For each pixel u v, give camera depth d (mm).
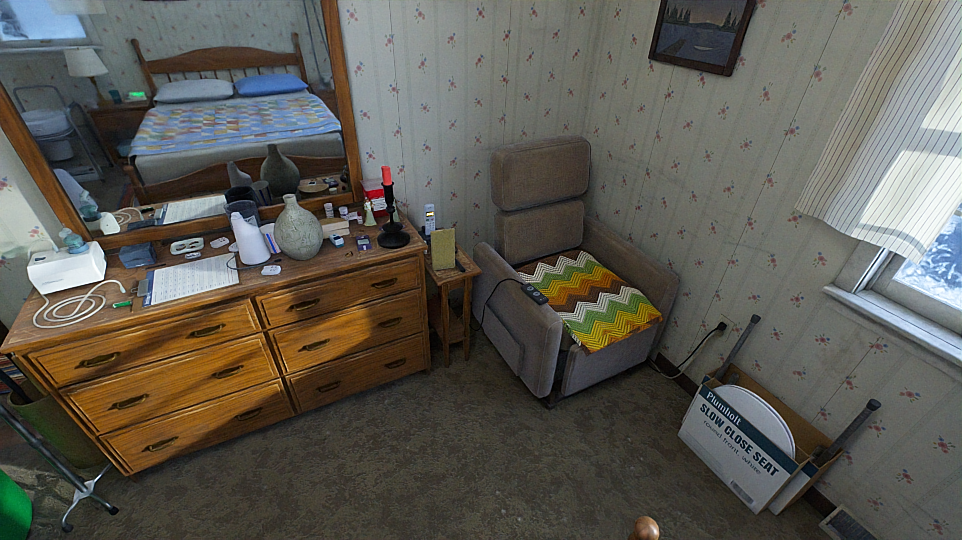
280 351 1612
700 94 1655
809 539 1562
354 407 1990
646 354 2010
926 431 1278
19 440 1802
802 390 1590
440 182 2082
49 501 1606
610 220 2297
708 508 1648
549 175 1938
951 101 1004
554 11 1883
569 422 1951
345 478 1713
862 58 1193
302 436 1861
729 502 1668
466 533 1556
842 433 1395
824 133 1321
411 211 2094
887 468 1398
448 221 2230
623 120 2037
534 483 1715
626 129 2034
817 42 1277
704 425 1749
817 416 1564
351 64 1623
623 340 1824
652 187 1984
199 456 1772
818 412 1557
